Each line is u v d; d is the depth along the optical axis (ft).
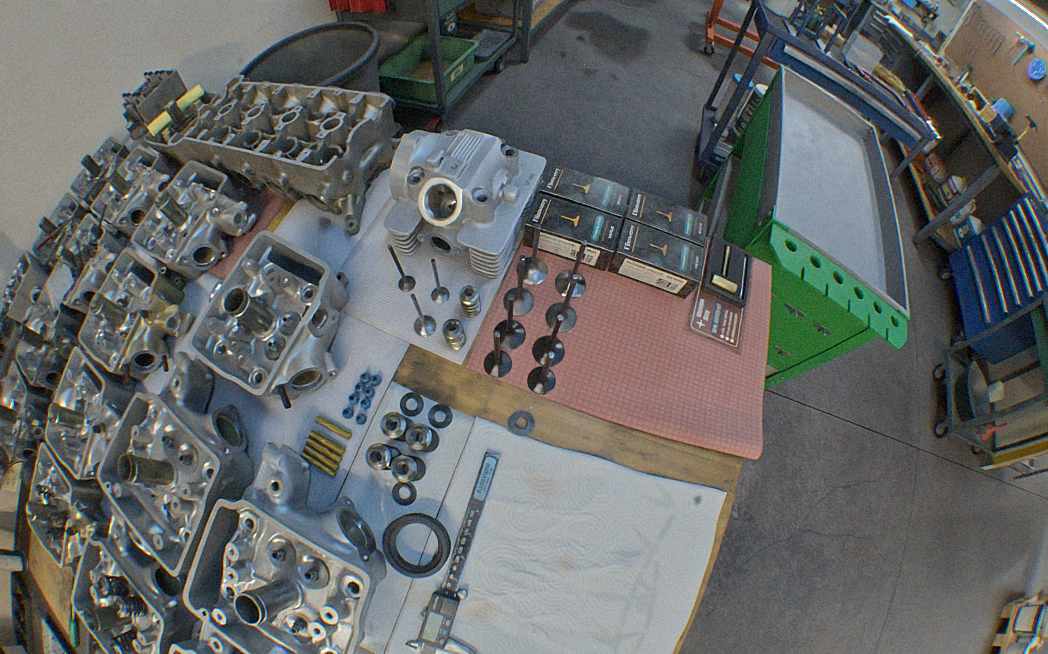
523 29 5.631
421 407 1.238
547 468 1.180
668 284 1.432
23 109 0.718
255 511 0.843
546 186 1.483
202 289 1.361
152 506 0.765
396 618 0.918
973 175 4.735
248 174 1.476
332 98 1.514
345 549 0.856
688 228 1.445
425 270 1.463
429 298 1.413
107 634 0.424
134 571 0.642
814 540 3.083
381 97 1.440
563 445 1.218
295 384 1.149
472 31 5.728
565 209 1.438
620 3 8.229
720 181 3.616
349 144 1.311
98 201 1.292
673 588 1.004
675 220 1.457
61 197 1.382
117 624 0.443
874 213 2.057
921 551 2.784
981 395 3.256
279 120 1.371
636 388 1.310
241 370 1.058
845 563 2.903
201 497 0.820
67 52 0.894
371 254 1.480
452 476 1.152
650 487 1.156
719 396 1.306
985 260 3.593
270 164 1.316
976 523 2.768
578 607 0.977
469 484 1.143
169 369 1.187
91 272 1.172
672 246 1.399
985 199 4.339
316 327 1.177
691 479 1.179
